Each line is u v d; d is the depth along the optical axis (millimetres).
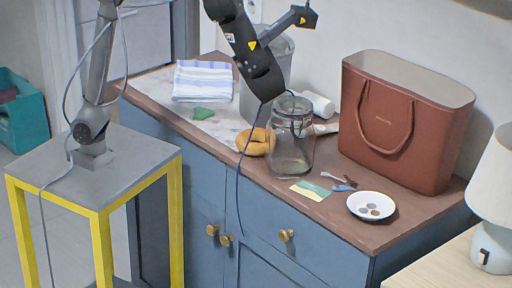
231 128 2078
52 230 3139
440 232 1889
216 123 2096
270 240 1989
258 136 2004
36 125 3526
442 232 1896
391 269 1817
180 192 2149
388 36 1949
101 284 2009
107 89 3910
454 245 1800
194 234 2283
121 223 3189
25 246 2113
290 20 1694
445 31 1817
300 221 1863
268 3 2227
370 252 1707
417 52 1902
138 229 2542
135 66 3882
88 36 3617
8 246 3052
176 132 2118
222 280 2252
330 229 1779
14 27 3544
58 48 3381
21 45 3565
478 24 1744
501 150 1547
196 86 2223
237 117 2125
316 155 1988
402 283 1691
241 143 1964
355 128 1900
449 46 1825
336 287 1860
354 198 1811
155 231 2459
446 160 1803
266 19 2260
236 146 1981
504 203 1575
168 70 2332
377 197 1819
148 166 1994
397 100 1769
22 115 3464
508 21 1686
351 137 1927
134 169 1981
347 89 1869
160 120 2143
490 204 1595
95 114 1910
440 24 1820
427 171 1814
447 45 1828
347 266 1798
